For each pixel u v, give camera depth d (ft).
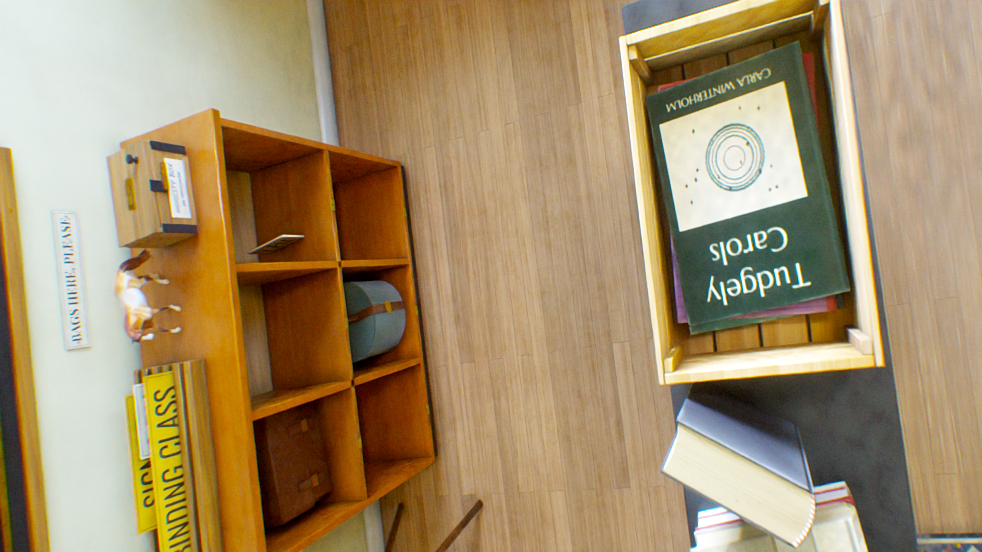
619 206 6.650
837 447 2.664
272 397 5.664
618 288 6.667
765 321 2.663
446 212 7.449
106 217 5.055
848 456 2.649
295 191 6.234
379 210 7.458
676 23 2.411
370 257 7.518
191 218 4.794
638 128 2.538
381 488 6.292
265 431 5.458
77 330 4.718
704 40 2.568
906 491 2.569
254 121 6.747
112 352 4.960
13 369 4.255
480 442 7.323
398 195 7.353
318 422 6.100
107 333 4.942
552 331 6.960
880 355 2.165
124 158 4.600
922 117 5.590
